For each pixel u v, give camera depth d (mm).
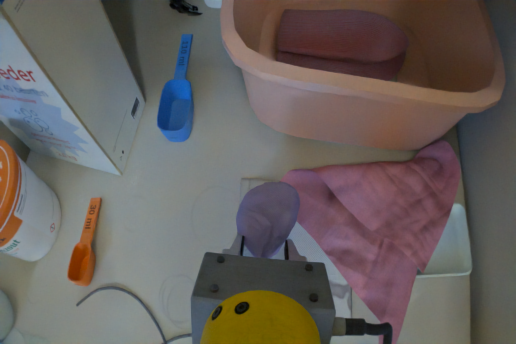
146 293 366
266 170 411
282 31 412
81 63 298
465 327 321
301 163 411
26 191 326
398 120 338
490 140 341
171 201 405
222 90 459
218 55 483
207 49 489
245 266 219
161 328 351
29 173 344
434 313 332
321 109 348
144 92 469
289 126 399
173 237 388
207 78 469
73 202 413
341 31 391
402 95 281
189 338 345
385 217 363
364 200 376
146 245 386
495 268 305
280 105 363
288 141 424
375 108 326
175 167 421
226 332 145
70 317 358
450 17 390
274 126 413
